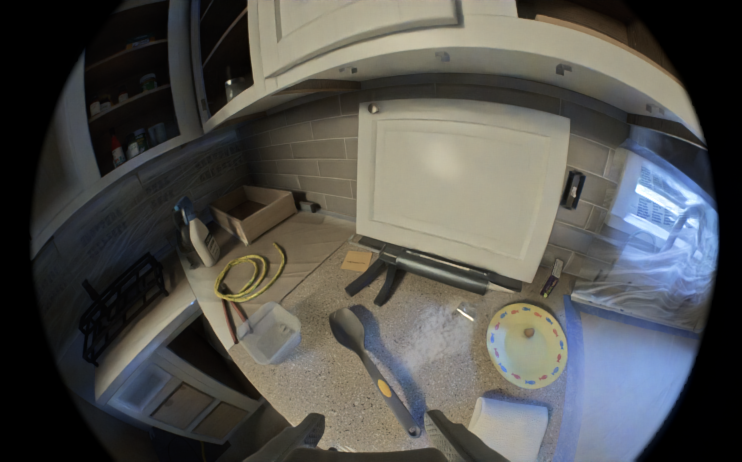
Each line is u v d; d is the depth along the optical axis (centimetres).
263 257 62.6
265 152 89.7
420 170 48.9
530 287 42.2
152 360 31.4
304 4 14.5
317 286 51.0
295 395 27.9
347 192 75.0
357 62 20.5
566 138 27.0
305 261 59.5
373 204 60.7
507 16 8.7
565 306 34.4
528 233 39.3
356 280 49.0
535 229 37.6
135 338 29.5
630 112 12.9
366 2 12.4
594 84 12.8
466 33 12.1
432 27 13.2
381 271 54.0
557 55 8.4
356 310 44.2
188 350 58.4
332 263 58.2
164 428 25.8
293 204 83.5
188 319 46.1
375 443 20.8
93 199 28.9
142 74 30.3
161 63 34.9
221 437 51.6
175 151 65.4
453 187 45.9
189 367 44.6
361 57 19.0
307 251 63.5
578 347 24.6
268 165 94.1
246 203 104.8
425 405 25.6
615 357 18.0
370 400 27.4
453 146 42.4
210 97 50.2
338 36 16.5
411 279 50.6
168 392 34.0
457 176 44.4
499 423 18.6
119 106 21.5
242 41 34.4
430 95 41.5
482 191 42.3
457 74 35.6
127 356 23.2
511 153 35.7
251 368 31.6
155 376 31.5
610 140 20.9
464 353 32.6
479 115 36.4
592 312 29.6
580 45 6.0
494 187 40.5
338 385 29.9
